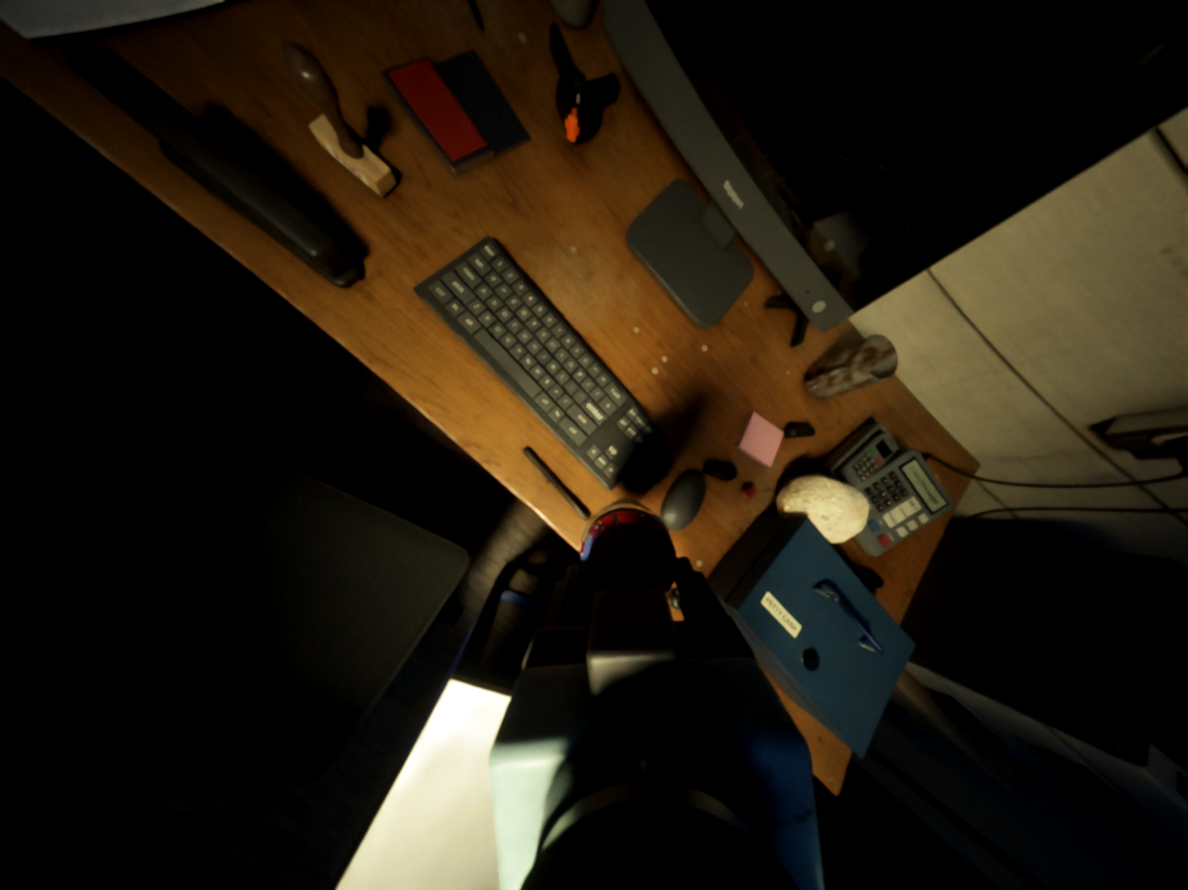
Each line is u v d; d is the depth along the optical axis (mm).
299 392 960
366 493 976
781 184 388
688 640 117
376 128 390
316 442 957
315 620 549
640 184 497
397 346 368
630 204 488
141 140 334
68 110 326
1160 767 506
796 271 438
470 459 1074
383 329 366
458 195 409
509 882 91
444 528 1028
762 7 329
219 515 533
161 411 885
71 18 333
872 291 409
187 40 354
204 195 339
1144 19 268
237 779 859
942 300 563
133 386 880
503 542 1077
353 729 565
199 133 297
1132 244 456
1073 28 276
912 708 810
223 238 338
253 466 557
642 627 97
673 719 88
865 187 356
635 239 469
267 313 965
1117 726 501
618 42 401
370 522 591
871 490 532
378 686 578
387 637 580
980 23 286
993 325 553
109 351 879
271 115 363
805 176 374
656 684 89
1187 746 557
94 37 337
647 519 191
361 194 377
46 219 890
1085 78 283
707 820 63
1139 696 511
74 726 493
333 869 894
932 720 742
